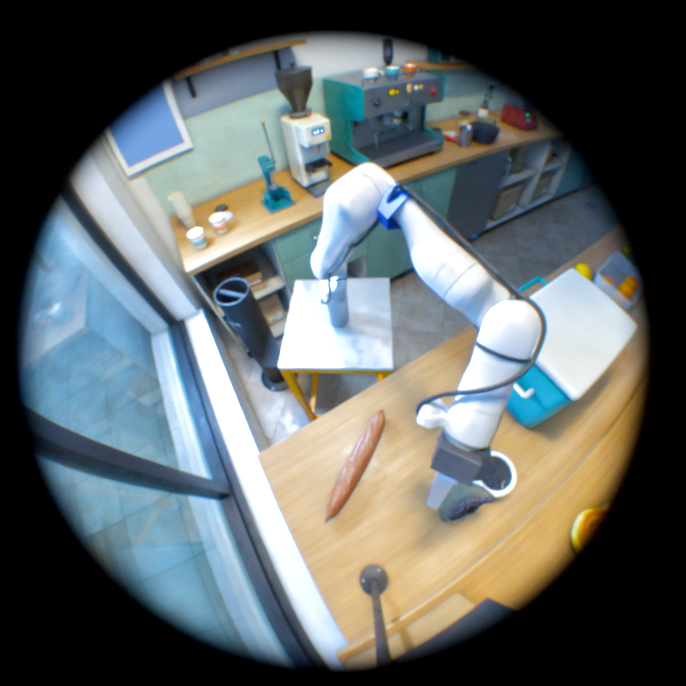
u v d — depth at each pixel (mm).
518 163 2147
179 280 1652
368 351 1021
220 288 1287
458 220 2096
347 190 411
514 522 629
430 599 463
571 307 652
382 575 603
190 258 1325
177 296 1574
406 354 1939
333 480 737
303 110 1250
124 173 1280
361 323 1092
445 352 905
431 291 2218
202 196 1592
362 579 602
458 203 1946
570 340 604
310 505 709
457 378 853
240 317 1286
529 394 645
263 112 1416
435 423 396
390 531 658
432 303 2153
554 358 585
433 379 860
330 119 1549
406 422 799
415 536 645
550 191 2632
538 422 697
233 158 1525
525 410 707
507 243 2440
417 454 749
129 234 1195
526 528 502
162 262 1423
